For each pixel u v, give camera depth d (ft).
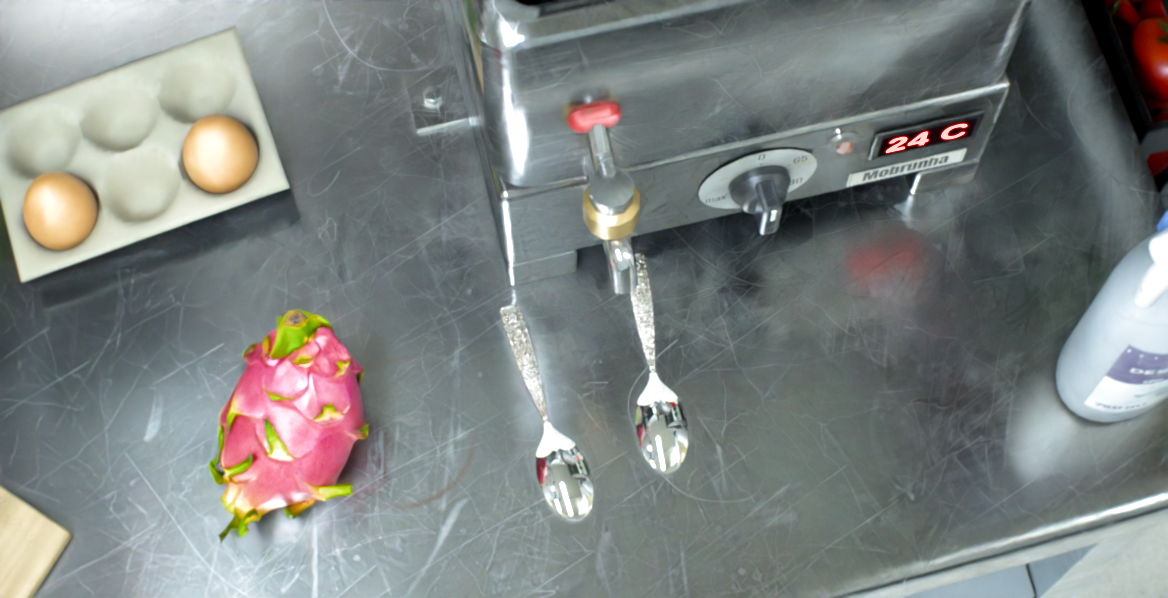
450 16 3.233
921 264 3.344
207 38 3.457
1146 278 2.648
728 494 3.177
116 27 3.562
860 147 3.128
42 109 3.407
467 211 3.395
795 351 3.280
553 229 3.134
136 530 3.157
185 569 3.129
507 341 3.293
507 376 3.267
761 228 3.131
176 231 3.385
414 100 3.471
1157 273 2.620
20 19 3.574
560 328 3.302
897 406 3.237
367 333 3.301
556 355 3.282
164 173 3.385
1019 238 3.363
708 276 3.339
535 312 3.314
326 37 3.545
